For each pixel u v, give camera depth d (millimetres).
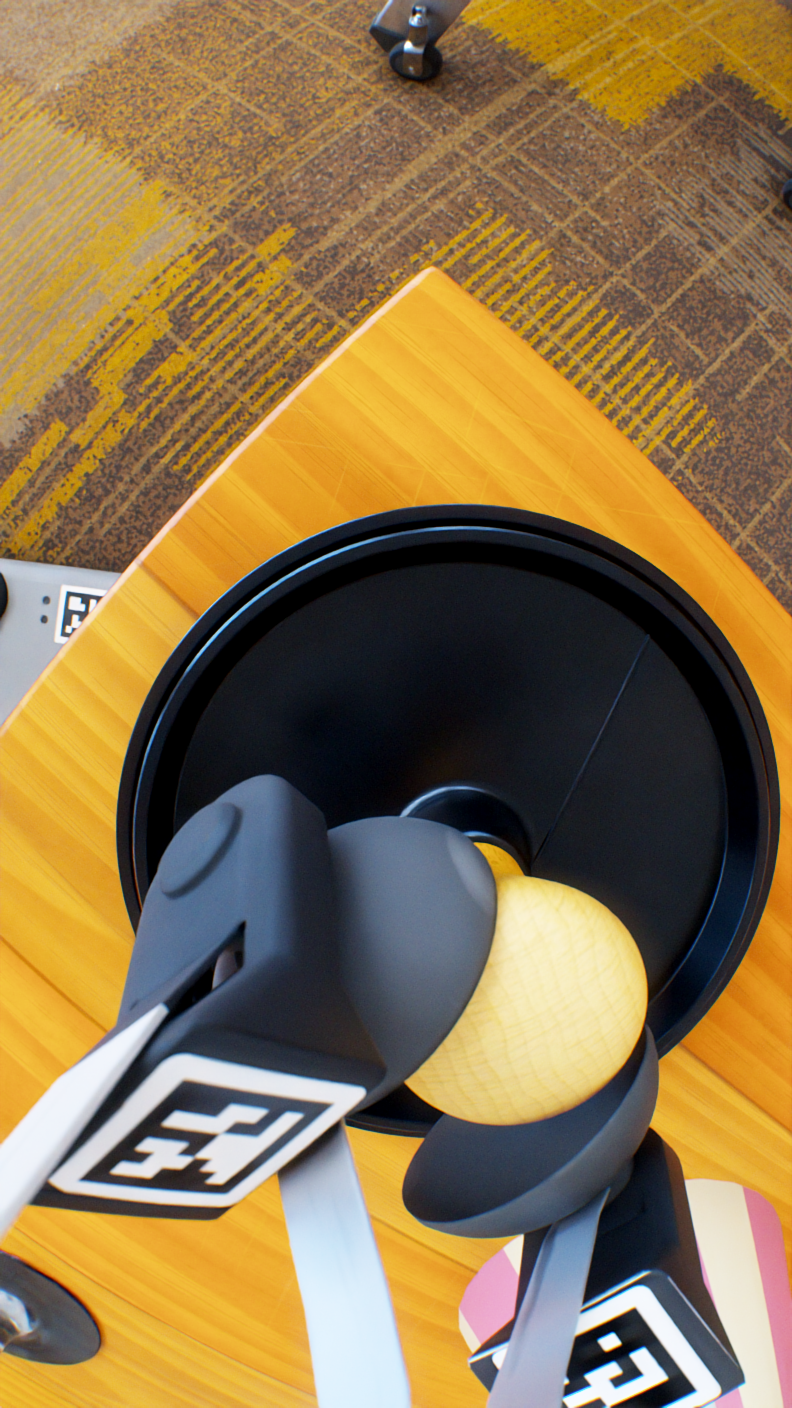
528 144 843
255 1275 170
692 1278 57
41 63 793
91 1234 167
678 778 140
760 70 838
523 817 139
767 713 161
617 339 873
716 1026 167
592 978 72
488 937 70
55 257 831
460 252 856
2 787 155
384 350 150
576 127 843
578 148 846
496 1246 171
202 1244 168
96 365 849
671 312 872
